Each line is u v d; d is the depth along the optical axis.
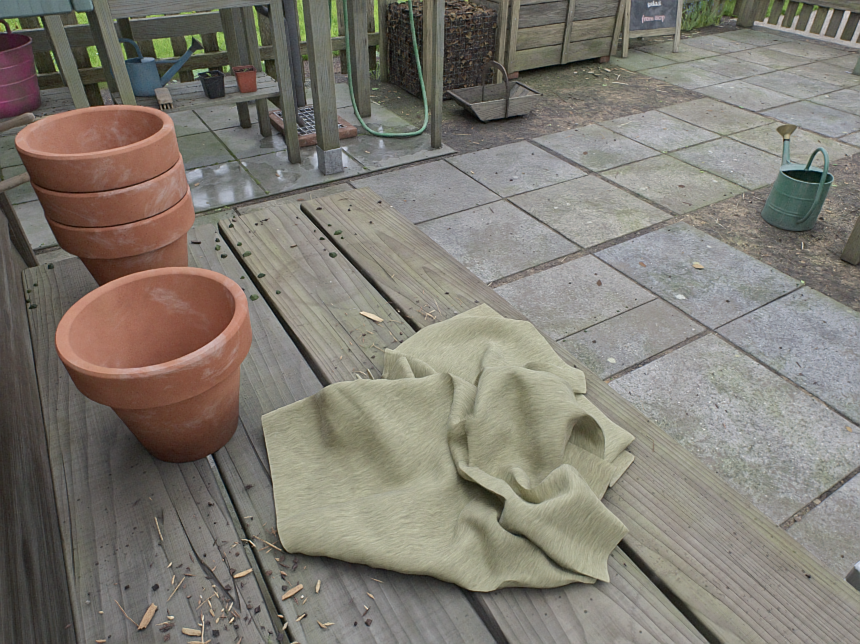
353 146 2.862
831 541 1.240
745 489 1.341
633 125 3.150
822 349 1.727
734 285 1.979
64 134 0.483
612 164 2.745
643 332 1.779
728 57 4.247
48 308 0.539
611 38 4.010
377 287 0.579
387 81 3.679
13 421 0.598
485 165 2.719
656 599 0.335
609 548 0.353
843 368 1.664
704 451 1.425
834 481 1.361
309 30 2.277
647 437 0.428
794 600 0.335
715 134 3.063
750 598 0.336
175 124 3.064
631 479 0.399
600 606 0.331
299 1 5.510
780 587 0.341
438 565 0.333
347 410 0.392
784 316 1.850
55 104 2.314
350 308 0.545
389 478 0.388
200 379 0.346
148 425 0.368
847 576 0.359
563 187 2.548
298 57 3.019
